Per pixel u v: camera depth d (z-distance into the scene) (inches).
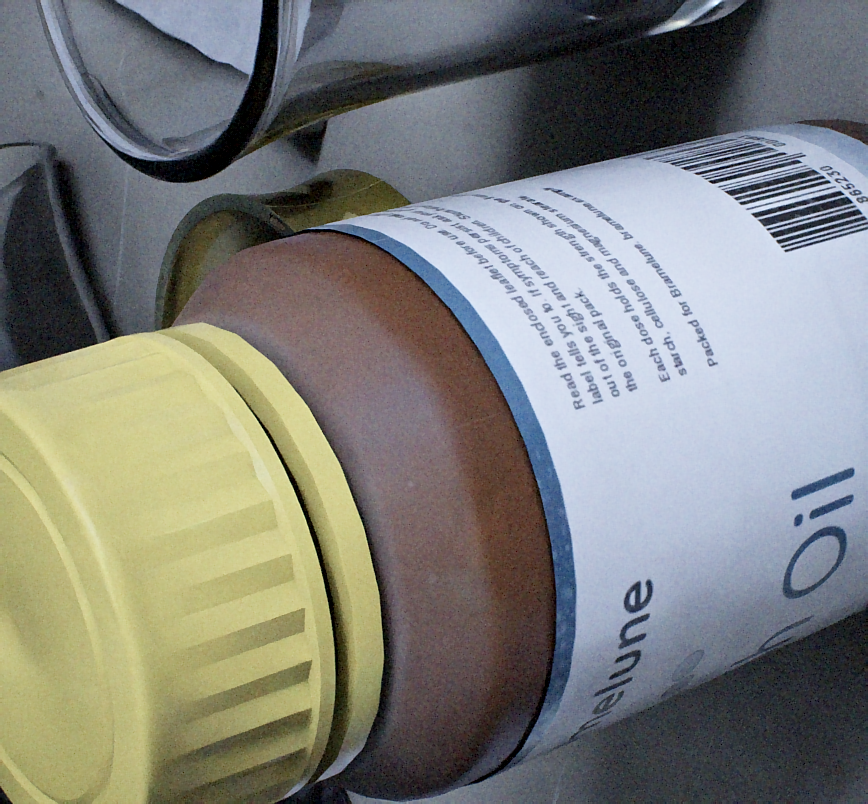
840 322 7.61
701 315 7.28
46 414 6.33
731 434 7.19
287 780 6.78
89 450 6.25
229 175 13.31
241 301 7.07
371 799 13.77
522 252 7.18
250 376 6.68
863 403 7.60
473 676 6.72
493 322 6.86
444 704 6.78
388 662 6.72
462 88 11.14
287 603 6.37
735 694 10.52
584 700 7.12
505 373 6.76
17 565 6.54
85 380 6.55
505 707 6.83
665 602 7.11
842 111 9.00
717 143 8.37
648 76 9.95
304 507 6.60
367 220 7.39
